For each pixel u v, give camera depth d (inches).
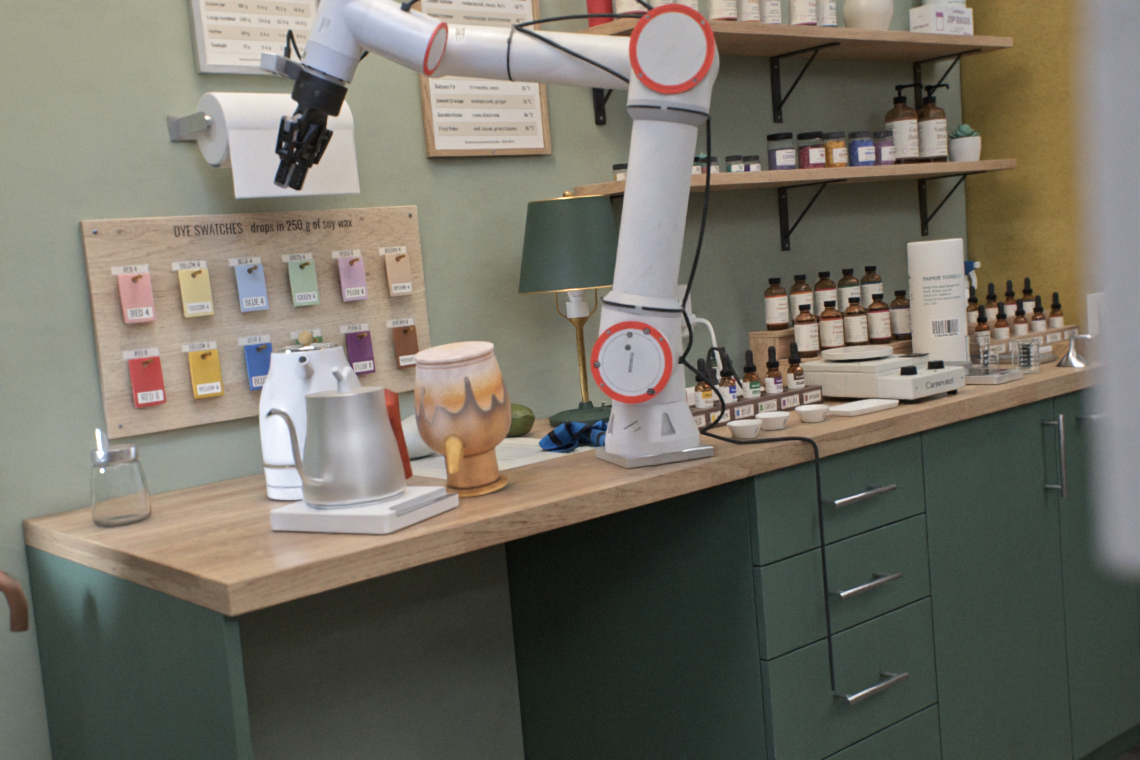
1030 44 131.76
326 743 90.37
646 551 87.45
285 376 74.20
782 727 81.28
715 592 82.88
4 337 75.69
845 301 115.89
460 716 97.84
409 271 92.09
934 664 91.89
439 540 62.74
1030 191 133.80
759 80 117.70
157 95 81.17
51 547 73.03
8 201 75.63
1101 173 8.76
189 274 81.51
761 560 79.57
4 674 76.31
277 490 74.75
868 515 86.49
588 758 95.61
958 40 122.57
